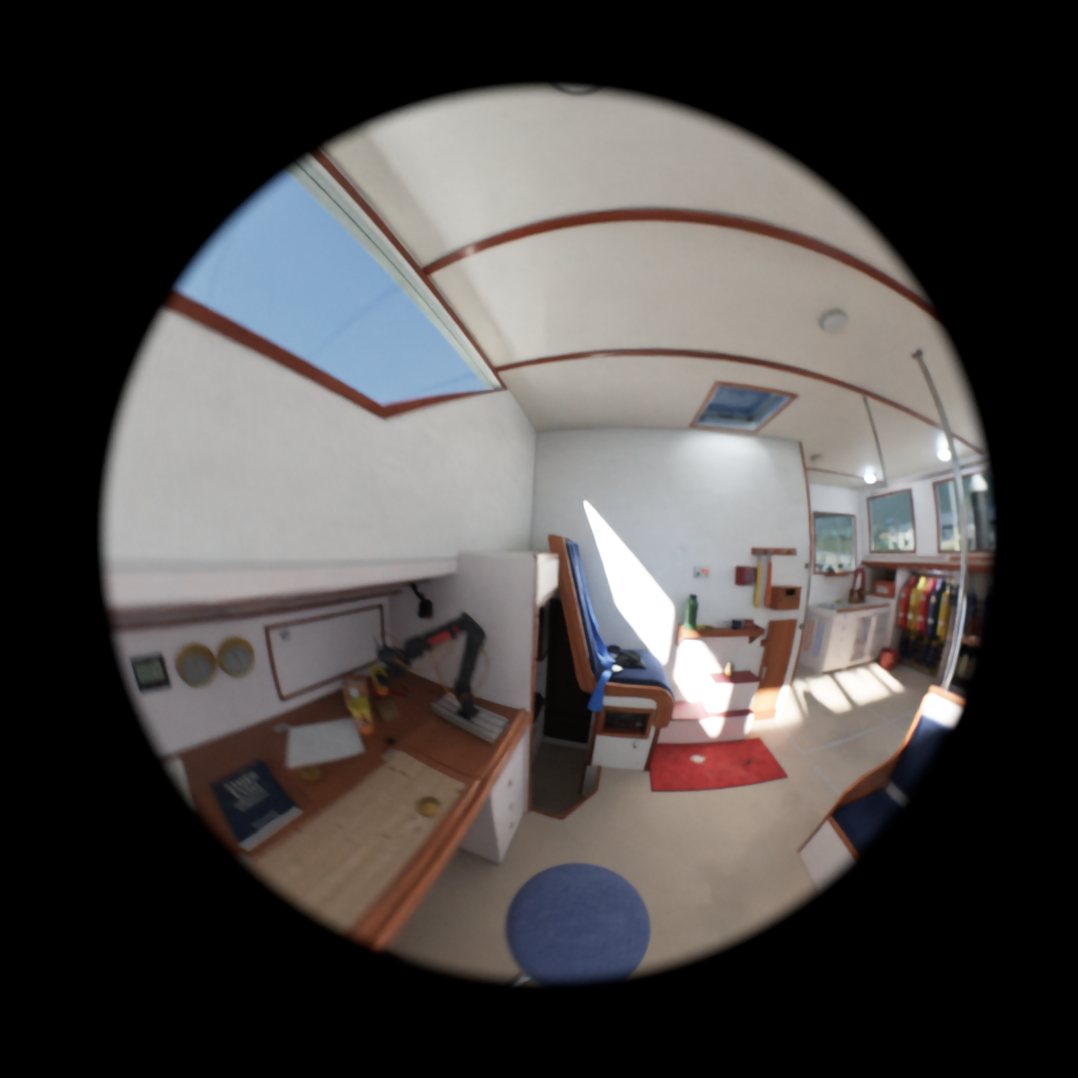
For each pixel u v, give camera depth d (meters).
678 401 1.366
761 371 0.863
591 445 1.921
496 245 0.469
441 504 0.886
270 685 0.449
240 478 0.230
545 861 0.533
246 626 0.415
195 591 0.143
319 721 0.519
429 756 0.551
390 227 0.317
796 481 1.404
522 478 1.758
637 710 1.183
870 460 1.127
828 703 1.107
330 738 0.469
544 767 1.518
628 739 1.186
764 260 0.315
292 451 0.334
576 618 1.320
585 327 0.882
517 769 0.781
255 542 0.270
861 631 1.404
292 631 0.591
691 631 1.451
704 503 1.649
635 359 1.056
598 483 1.888
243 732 0.273
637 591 1.754
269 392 0.249
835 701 1.077
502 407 1.350
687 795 0.838
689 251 0.408
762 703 1.323
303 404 0.334
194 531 0.147
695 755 1.159
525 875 0.451
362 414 0.500
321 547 0.426
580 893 0.219
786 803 0.489
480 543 1.198
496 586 0.954
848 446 1.125
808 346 0.560
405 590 1.094
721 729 1.248
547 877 0.278
